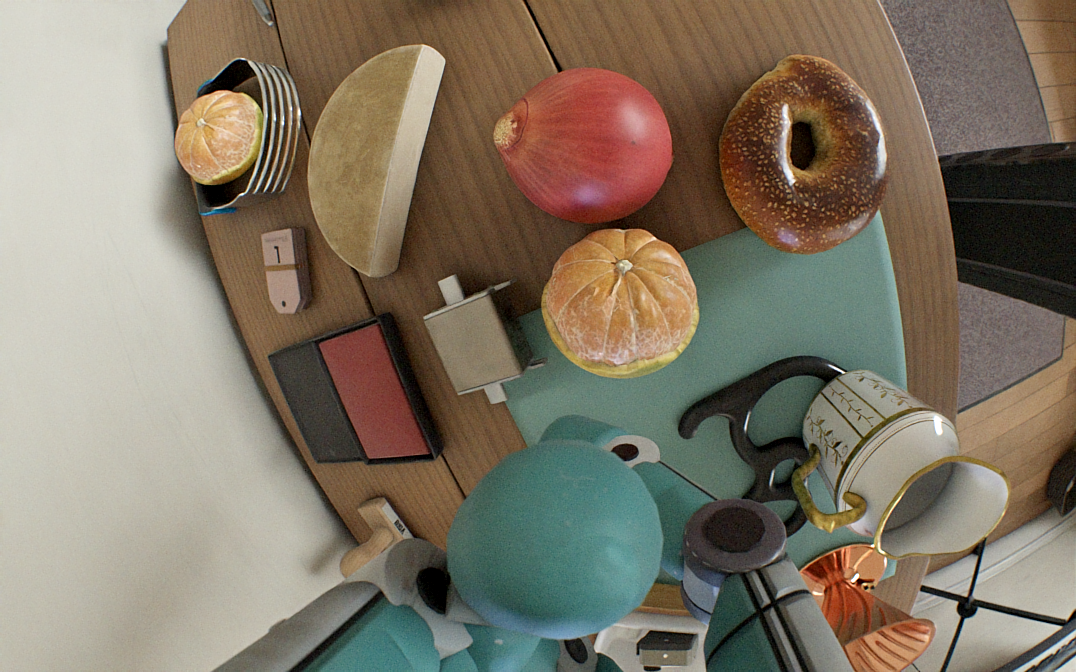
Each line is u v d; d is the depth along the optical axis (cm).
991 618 69.6
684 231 19.5
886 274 16.9
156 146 24.7
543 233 21.4
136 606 15.1
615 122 12.5
